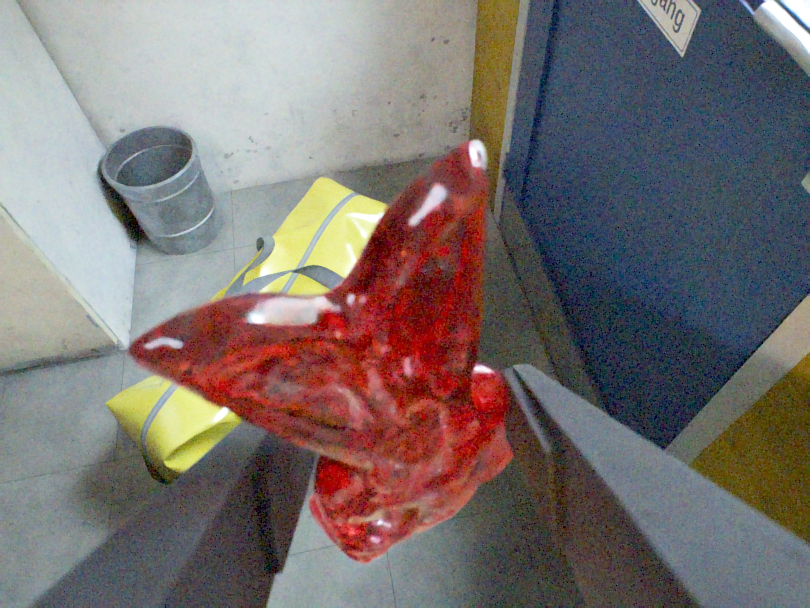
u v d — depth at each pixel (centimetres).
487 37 152.1
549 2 110.9
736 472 78.4
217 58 153.5
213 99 162.8
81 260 140.4
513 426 9.3
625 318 106.2
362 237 137.5
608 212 105.1
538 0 115.9
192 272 171.9
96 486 137.4
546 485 7.2
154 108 161.6
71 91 153.1
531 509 130.9
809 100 56.2
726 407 77.8
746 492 77.0
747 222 67.7
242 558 6.3
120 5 138.5
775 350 66.5
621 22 89.1
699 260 80.4
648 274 94.9
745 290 70.2
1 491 137.7
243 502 6.5
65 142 143.9
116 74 151.8
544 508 7.5
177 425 110.0
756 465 73.8
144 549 5.1
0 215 111.6
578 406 7.7
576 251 123.2
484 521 129.8
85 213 147.4
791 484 68.1
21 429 146.2
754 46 61.8
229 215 184.1
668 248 87.6
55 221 131.5
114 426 145.7
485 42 154.7
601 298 115.0
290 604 122.0
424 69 168.2
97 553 5.2
